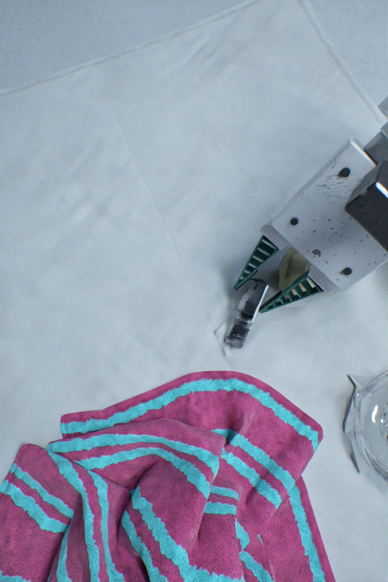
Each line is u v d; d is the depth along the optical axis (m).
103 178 0.384
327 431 0.319
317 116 0.409
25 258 0.359
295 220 0.247
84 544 0.241
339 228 0.238
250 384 0.309
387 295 0.351
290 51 0.436
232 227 0.371
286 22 0.449
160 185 0.382
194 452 0.271
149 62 0.428
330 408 0.325
